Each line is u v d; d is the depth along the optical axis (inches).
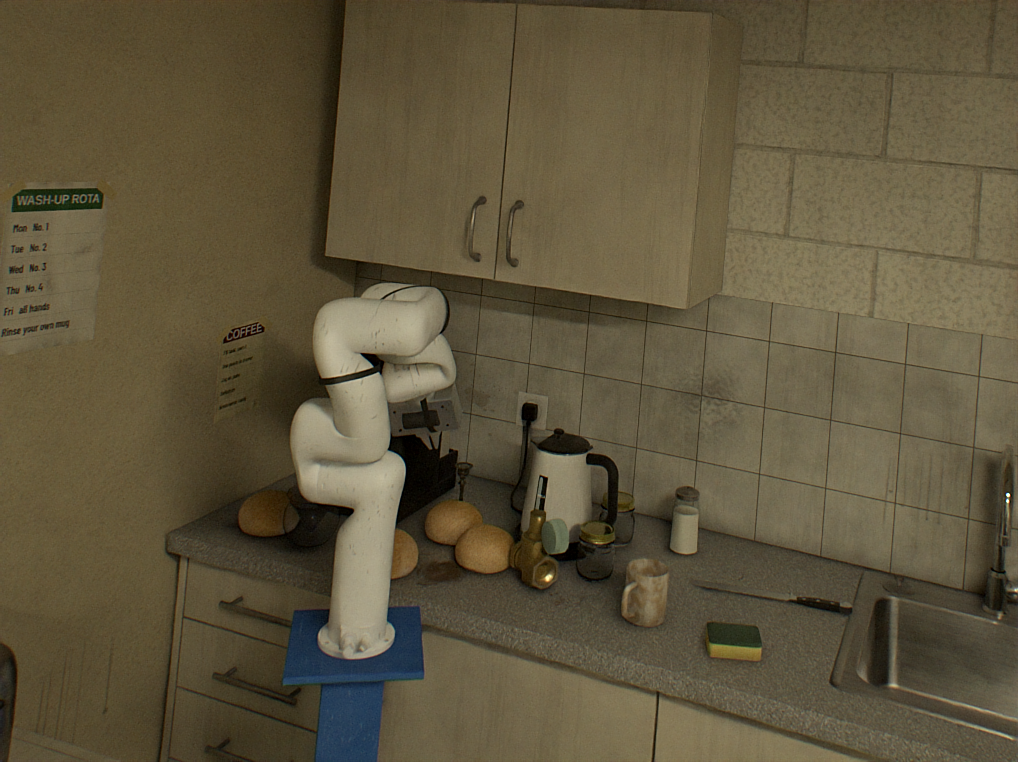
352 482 66.96
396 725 79.27
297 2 96.04
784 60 93.16
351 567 66.94
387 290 67.99
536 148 88.52
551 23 88.30
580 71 87.24
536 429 100.49
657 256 84.42
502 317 102.09
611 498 86.65
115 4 76.84
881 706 68.19
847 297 90.72
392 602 77.88
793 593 83.31
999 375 85.94
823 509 90.70
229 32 88.07
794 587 84.40
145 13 79.52
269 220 94.81
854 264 90.57
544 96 88.37
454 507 87.78
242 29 89.51
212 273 88.53
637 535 91.88
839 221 91.12
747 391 93.27
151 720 86.62
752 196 93.85
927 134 88.68
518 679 75.84
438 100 92.02
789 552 91.15
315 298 102.26
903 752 64.88
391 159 93.57
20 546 73.22
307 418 65.33
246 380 93.69
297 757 82.28
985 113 87.12
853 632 77.58
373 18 94.59
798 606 81.16
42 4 71.15
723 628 74.03
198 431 88.64
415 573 81.29
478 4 90.83
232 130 89.34
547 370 100.24
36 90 71.24
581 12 87.34
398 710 79.25
